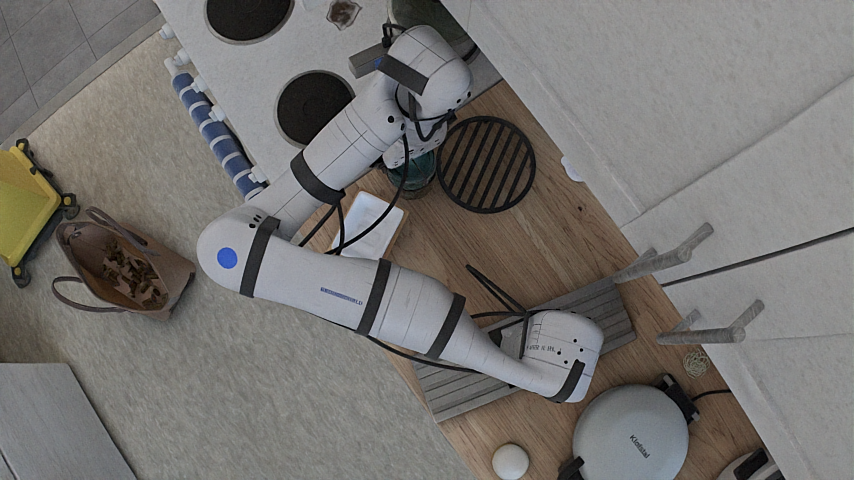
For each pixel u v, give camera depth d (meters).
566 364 0.759
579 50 0.501
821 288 0.366
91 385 1.979
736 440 1.101
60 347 2.000
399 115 0.748
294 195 0.796
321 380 1.996
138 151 2.124
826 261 0.346
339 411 1.979
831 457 0.481
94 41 2.201
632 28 0.413
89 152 2.123
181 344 2.010
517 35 0.588
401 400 1.987
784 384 0.506
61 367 1.884
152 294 2.018
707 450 1.098
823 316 0.379
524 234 1.169
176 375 1.992
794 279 0.392
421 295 0.761
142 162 2.117
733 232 0.437
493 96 1.214
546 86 0.594
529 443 1.103
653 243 0.584
